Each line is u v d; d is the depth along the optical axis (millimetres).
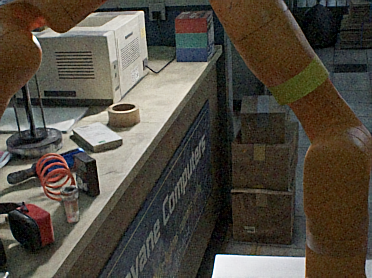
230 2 846
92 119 1930
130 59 2148
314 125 912
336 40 6102
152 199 1825
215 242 2907
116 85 2026
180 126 2158
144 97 2097
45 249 1224
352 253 897
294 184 2930
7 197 1459
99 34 1946
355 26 5880
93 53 1966
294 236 2897
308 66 851
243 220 2845
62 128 1841
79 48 1973
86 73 2002
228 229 3005
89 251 1383
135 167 1586
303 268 1123
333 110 889
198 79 2274
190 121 2306
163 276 1981
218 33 2702
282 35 829
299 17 6490
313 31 6054
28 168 1526
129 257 1635
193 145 2333
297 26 847
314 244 916
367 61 5539
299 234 2910
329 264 909
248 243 2874
